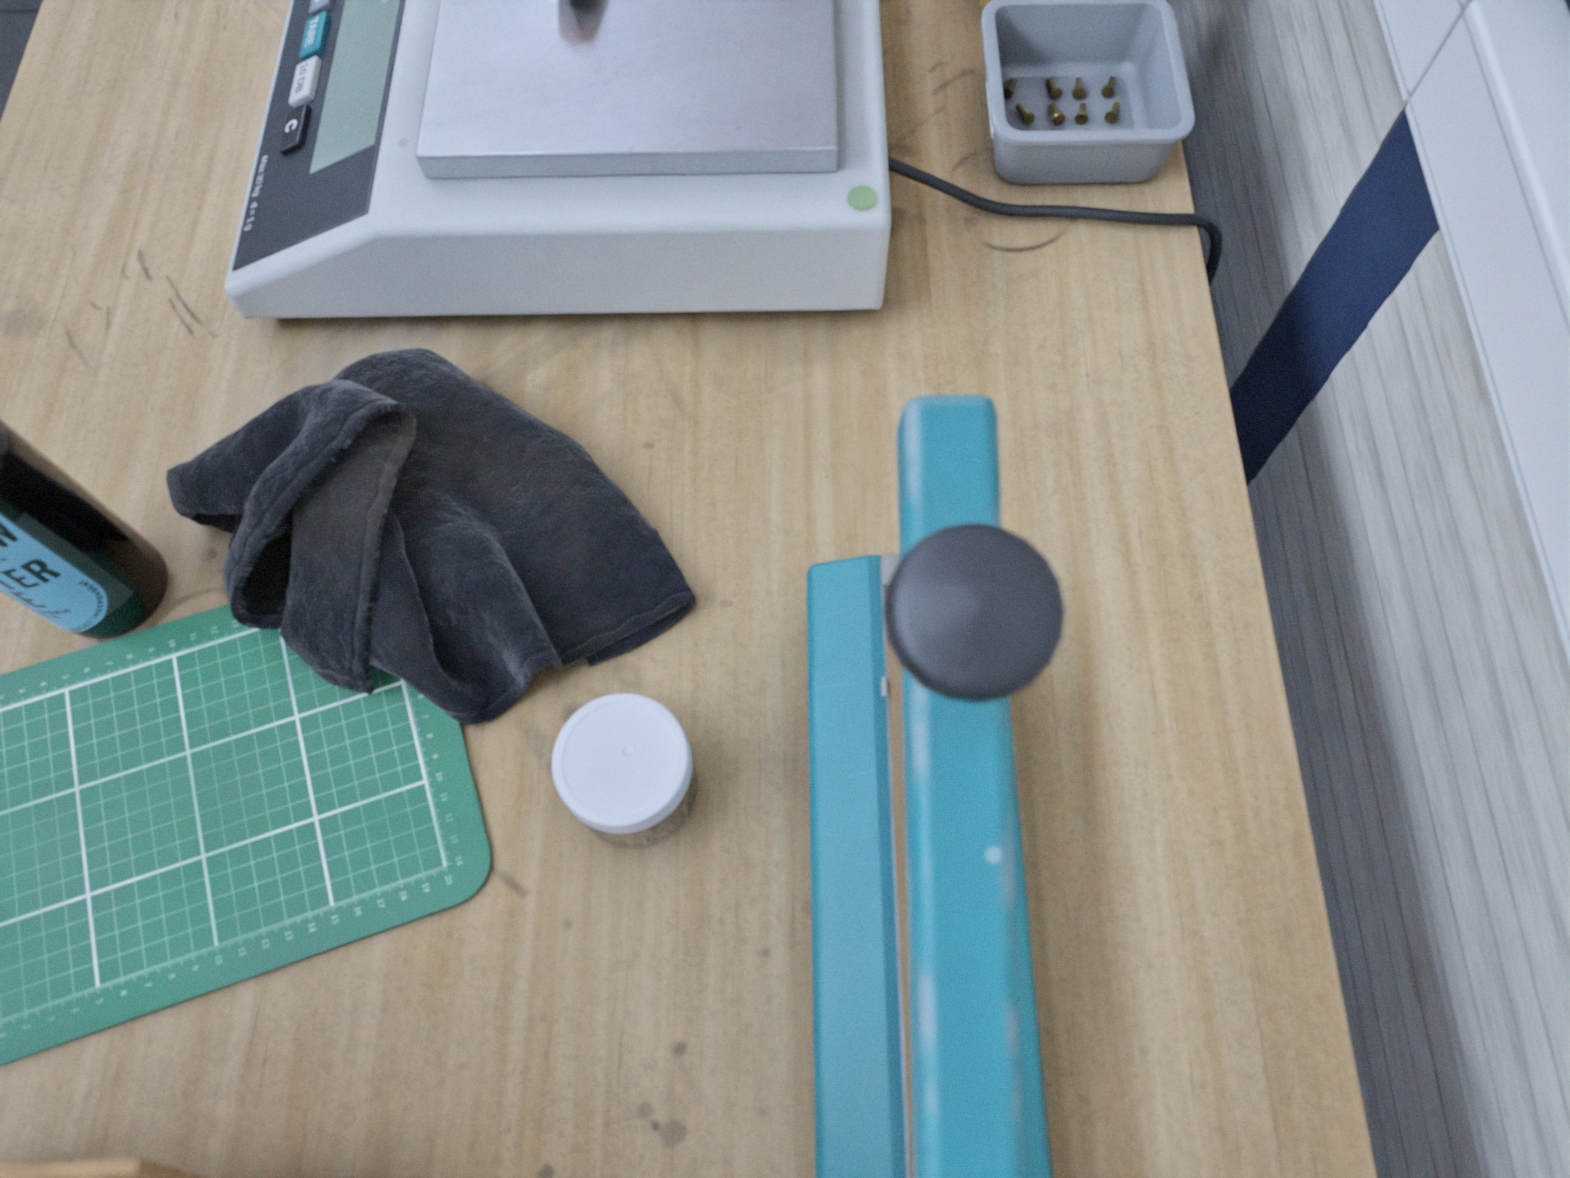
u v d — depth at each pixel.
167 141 0.671
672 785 0.459
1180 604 0.546
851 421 0.589
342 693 0.531
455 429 0.553
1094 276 0.623
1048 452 0.580
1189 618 0.543
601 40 0.563
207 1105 0.465
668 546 0.562
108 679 0.535
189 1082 0.468
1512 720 0.507
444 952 0.487
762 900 0.494
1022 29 0.657
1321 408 0.687
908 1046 0.407
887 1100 0.409
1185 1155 0.453
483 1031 0.475
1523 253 0.431
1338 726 0.669
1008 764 0.327
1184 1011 0.474
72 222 0.648
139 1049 0.474
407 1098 0.465
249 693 0.532
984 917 0.319
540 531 0.542
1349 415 0.651
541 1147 0.457
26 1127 0.463
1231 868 0.497
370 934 0.488
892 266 0.628
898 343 0.607
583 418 0.592
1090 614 0.545
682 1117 0.461
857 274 0.571
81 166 0.664
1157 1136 0.456
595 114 0.544
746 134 0.538
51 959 0.486
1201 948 0.484
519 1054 0.471
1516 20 0.457
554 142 0.537
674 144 0.536
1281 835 0.502
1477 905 0.533
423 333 0.614
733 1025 0.474
